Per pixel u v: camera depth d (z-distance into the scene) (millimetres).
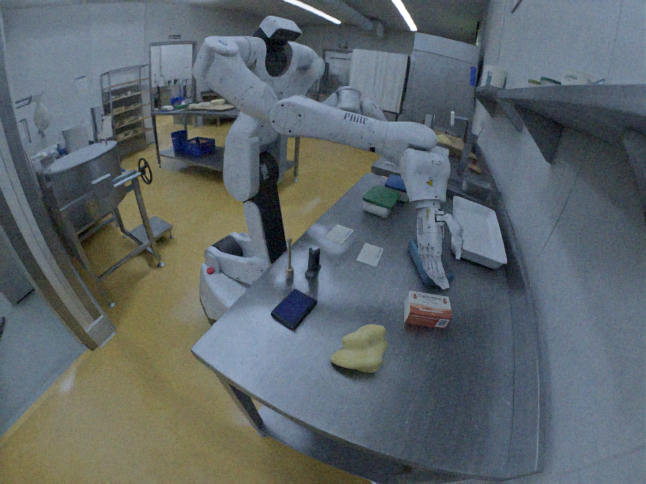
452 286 617
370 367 404
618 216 259
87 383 838
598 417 161
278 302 535
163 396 957
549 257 521
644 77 148
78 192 992
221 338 443
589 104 146
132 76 3284
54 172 846
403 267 664
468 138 1152
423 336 490
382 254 700
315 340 468
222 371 388
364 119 529
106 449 607
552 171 587
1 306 885
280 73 709
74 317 878
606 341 219
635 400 113
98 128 1291
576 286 362
